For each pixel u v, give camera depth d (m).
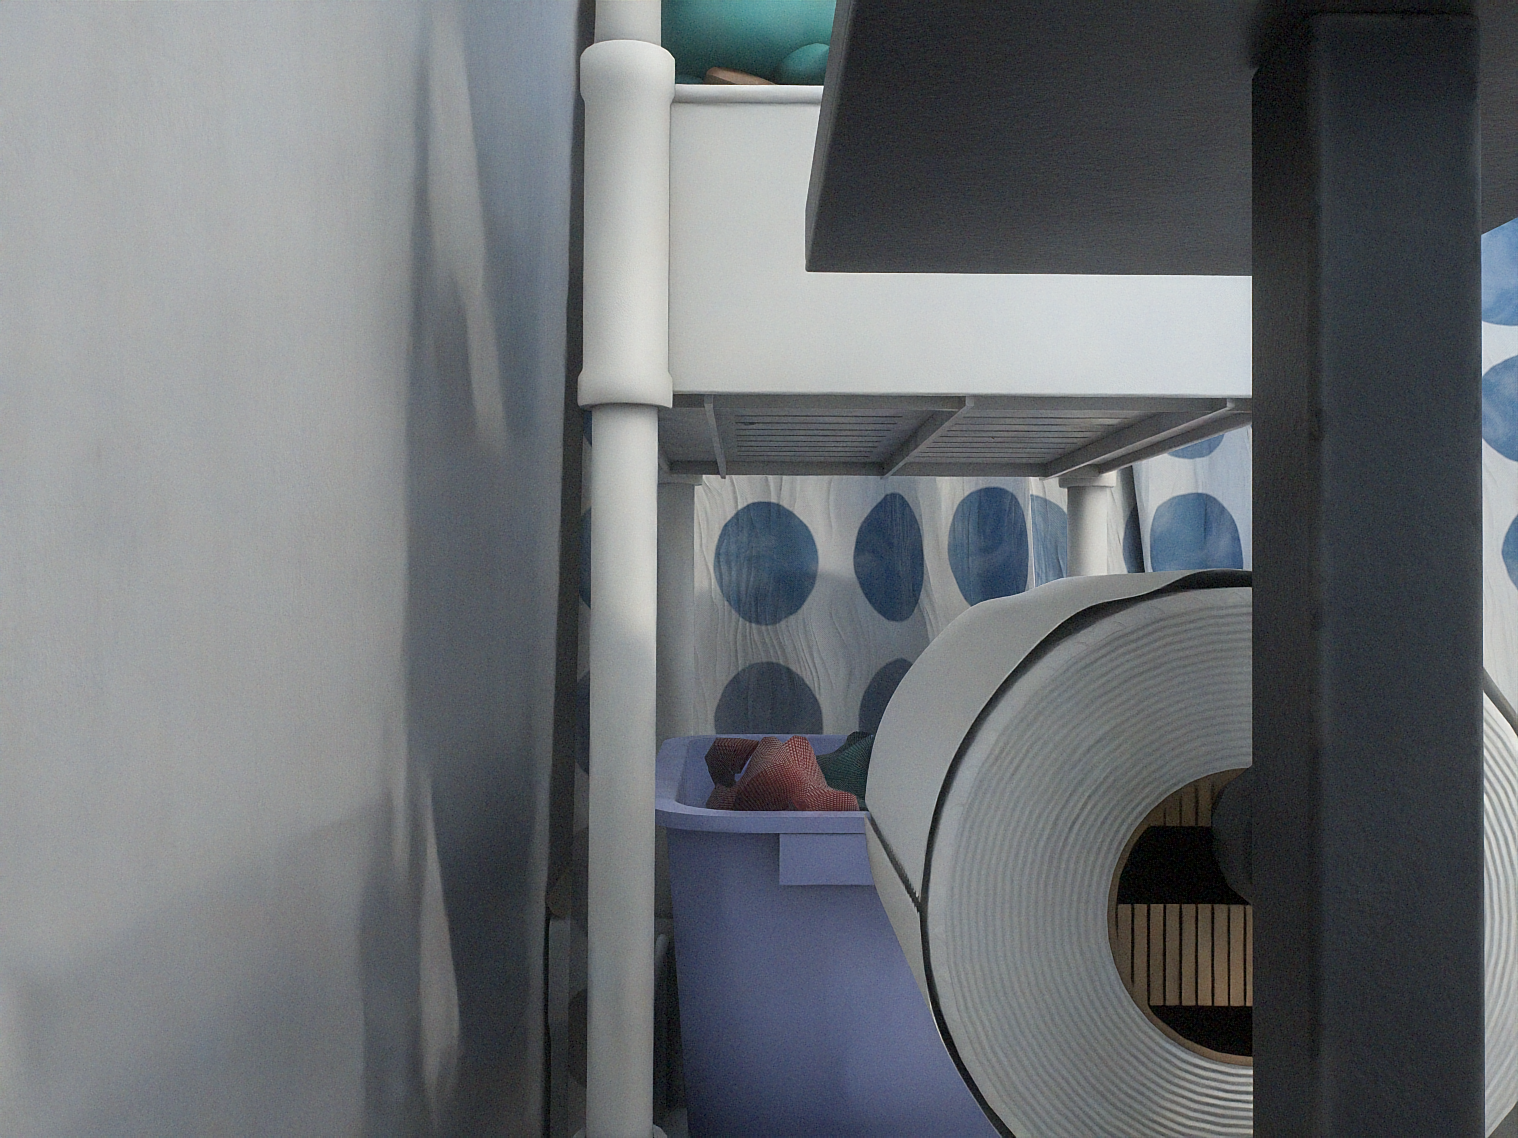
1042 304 0.341
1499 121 0.195
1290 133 0.163
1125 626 0.200
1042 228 0.253
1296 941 0.160
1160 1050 0.199
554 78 0.646
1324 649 0.156
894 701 0.290
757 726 0.647
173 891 0.222
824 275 0.341
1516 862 0.200
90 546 0.193
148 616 0.212
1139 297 0.341
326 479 0.301
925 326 0.341
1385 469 0.156
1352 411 0.156
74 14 0.187
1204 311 0.341
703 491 0.680
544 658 0.626
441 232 0.411
